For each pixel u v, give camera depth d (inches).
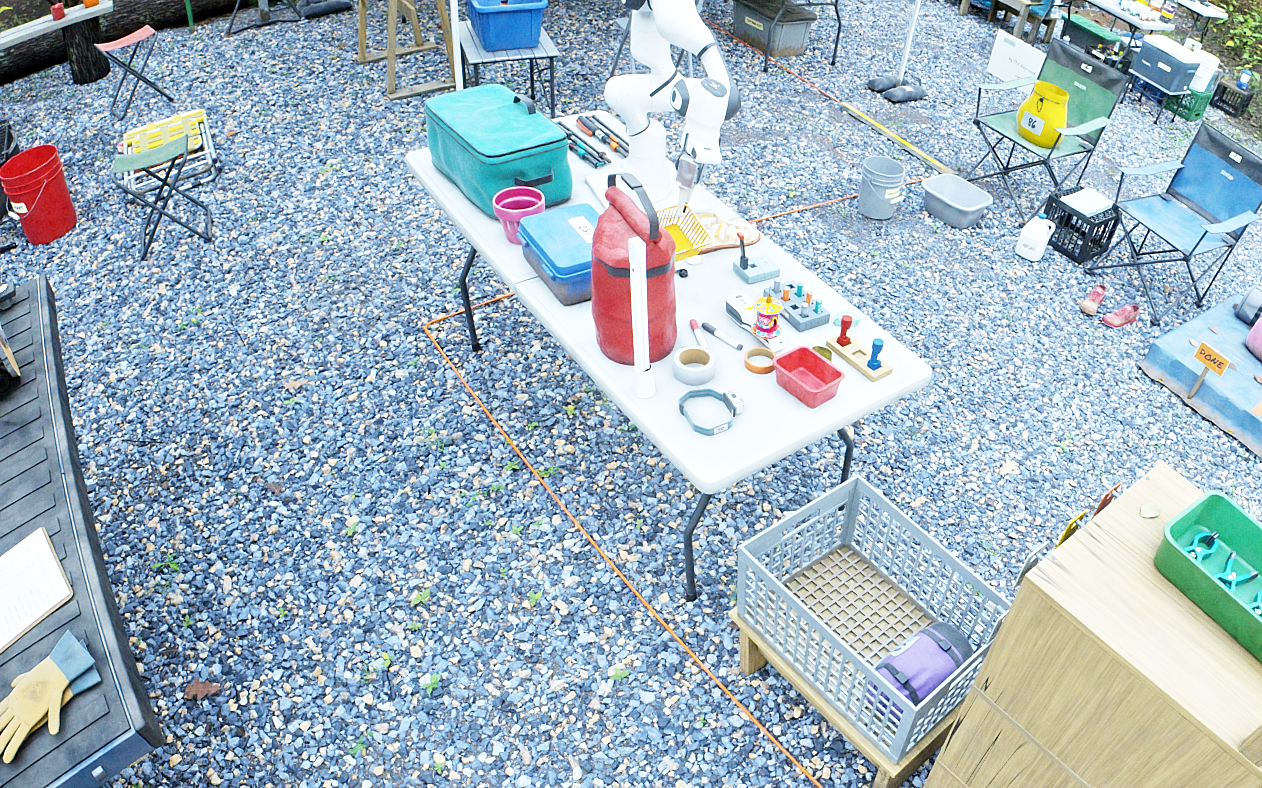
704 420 69.15
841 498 78.84
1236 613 46.23
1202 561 50.91
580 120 93.49
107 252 79.85
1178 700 43.11
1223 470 140.94
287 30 134.78
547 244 69.64
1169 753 45.74
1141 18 245.74
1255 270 206.24
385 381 89.79
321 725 62.14
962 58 243.49
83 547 35.29
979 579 75.72
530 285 72.00
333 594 70.71
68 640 31.04
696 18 67.43
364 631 69.86
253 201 99.13
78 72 94.92
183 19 122.21
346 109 123.21
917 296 143.44
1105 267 167.62
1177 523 48.47
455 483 85.15
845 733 79.01
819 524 102.24
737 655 85.86
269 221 98.03
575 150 88.93
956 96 217.43
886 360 83.51
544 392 99.28
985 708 55.22
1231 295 190.19
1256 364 159.46
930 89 215.46
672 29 66.44
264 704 60.40
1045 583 45.27
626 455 97.87
